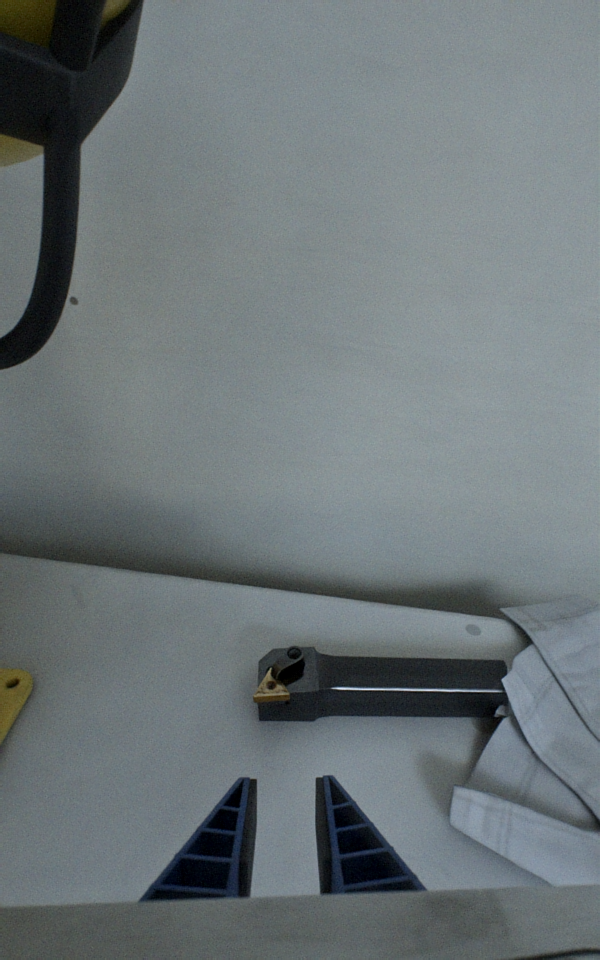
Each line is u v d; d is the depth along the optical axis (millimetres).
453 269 319
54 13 94
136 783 208
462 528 409
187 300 338
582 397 352
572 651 290
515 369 346
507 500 394
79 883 177
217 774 215
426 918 71
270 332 345
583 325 329
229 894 102
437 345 342
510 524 405
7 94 103
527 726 238
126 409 379
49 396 378
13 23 99
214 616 293
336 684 236
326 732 237
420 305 330
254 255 322
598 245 307
